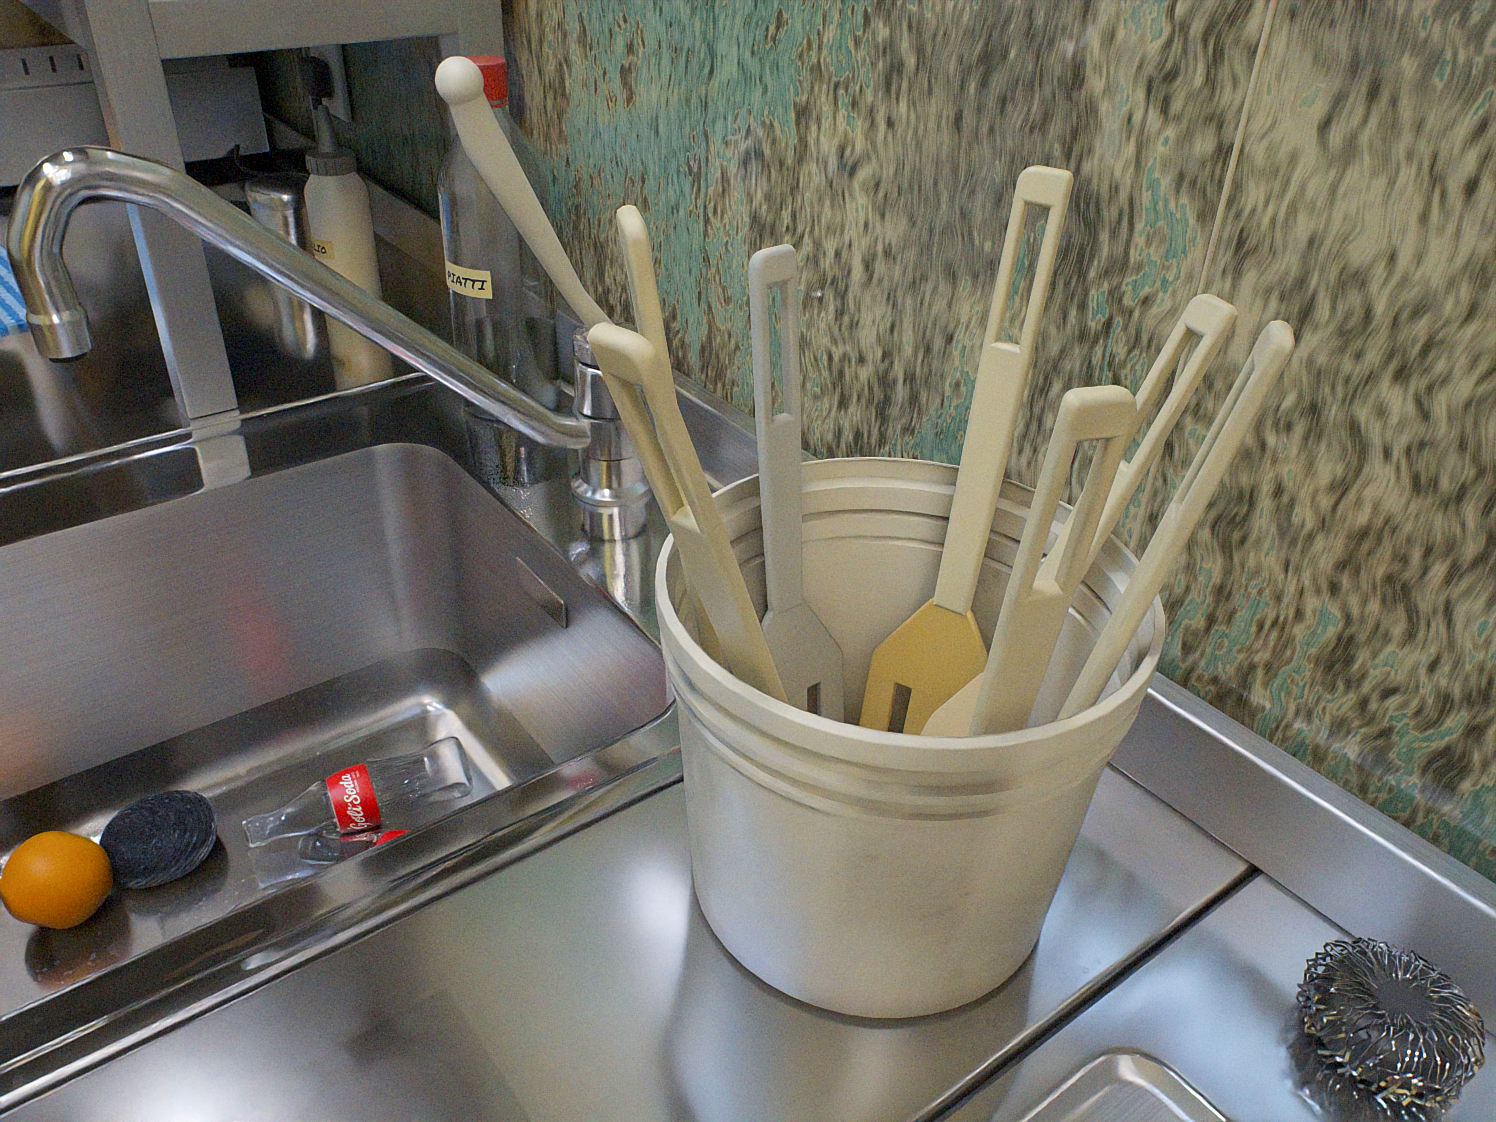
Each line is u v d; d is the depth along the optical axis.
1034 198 0.496
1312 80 0.486
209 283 0.922
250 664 0.970
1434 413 0.488
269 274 0.670
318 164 1.098
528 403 0.816
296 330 1.120
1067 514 0.547
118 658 0.899
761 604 0.591
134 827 0.907
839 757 0.416
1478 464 0.481
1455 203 0.457
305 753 1.023
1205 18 0.514
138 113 0.839
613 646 0.794
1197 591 0.612
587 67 0.922
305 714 1.023
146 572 0.883
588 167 0.968
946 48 0.633
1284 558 0.565
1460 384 0.477
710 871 0.525
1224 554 0.592
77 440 0.928
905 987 0.502
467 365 0.773
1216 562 0.597
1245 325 0.544
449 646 1.059
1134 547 0.635
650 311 0.400
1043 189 0.493
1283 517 0.559
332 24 0.891
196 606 0.919
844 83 0.703
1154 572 0.434
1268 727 0.603
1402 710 0.541
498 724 1.028
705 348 0.912
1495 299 0.457
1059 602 0.385
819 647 0.601
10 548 0.818
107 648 0.890
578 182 0.988
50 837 0.853
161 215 0.879
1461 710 0.519
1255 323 0.540
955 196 0.661
